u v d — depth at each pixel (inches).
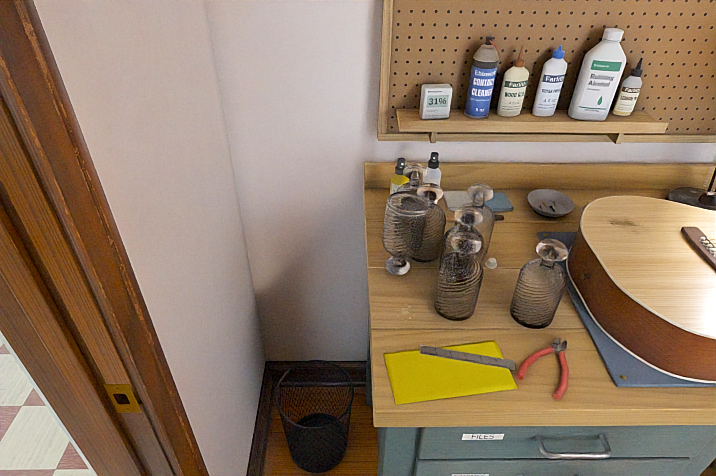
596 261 33.41
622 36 39.23
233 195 48.30
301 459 57.91
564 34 39.07
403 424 29.03
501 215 43.90
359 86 43.26
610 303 31.88
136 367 25.10
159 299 29.39
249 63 41.85
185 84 34.02
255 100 43.93
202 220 38.04
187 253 34.50
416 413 28.31
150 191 28.03
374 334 32.84
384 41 38.91
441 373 30.24
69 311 22.08
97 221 21.08
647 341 30.11
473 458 33.95
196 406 36.60
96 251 21.00
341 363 67.46
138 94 26.41
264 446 61.52
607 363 30.81
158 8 29.17
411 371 30.34
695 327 27.93
